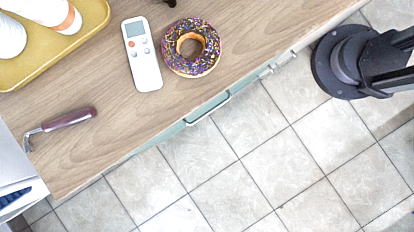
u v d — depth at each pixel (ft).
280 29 1.017
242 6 1.023
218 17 1.024
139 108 1.021
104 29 1.032
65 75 1.031
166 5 1.029
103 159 1.019
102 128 1.022
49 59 1.024
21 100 1.032
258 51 1.017
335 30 3.414
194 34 0.953
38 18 0.814
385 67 3.031
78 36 1.024
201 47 1.022
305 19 1.016
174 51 0.922
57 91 1.030
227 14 1.023
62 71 1.031
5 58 1.021
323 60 3.407
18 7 0.838
